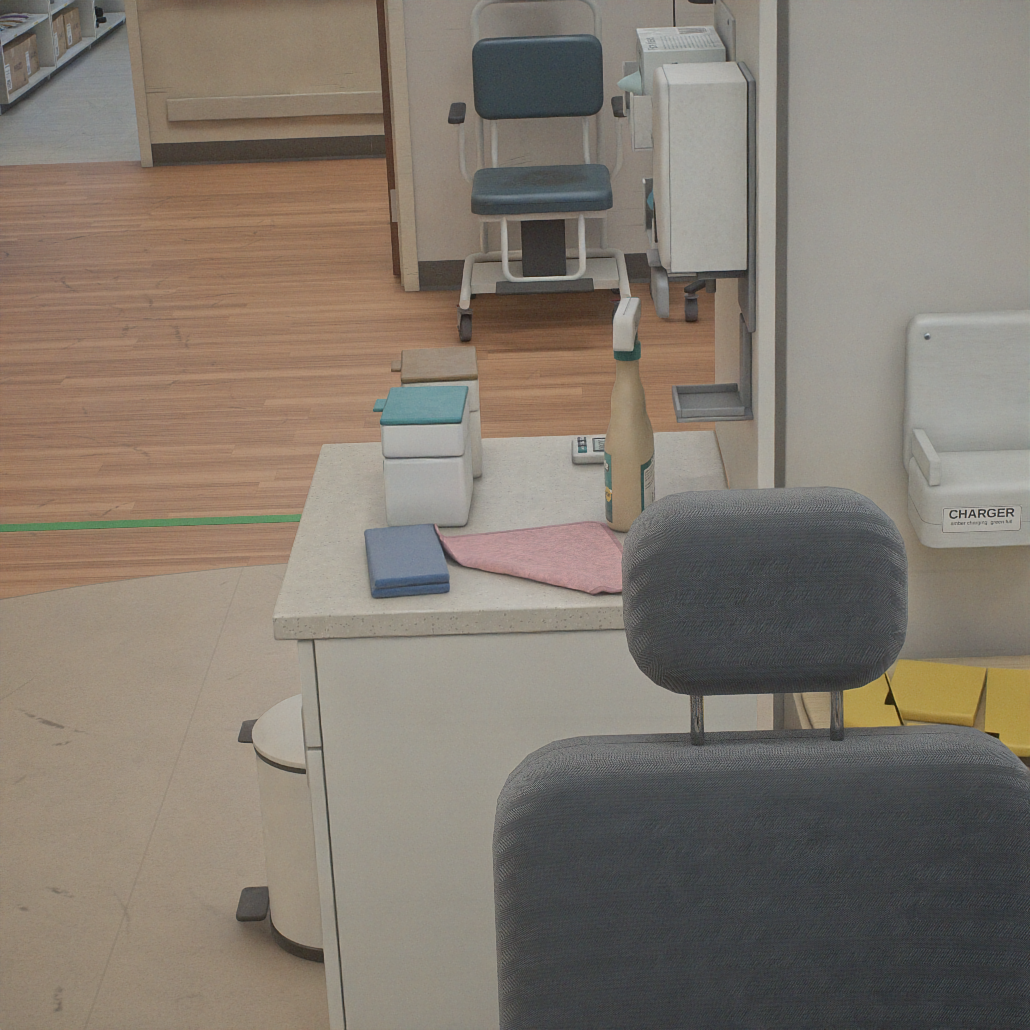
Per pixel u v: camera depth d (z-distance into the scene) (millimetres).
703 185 2166
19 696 4229
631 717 2363
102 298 7187
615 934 1740
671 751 1761
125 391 6160
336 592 2372
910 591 2542
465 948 2477
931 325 2389
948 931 1735
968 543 2351
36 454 5653
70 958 3315
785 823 1727
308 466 5471
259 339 6625
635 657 1749
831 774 1731
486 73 6642
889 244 2385
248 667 4314
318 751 2386
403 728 2371
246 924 3388
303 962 3277
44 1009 3185
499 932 1775
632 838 1731
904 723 2374
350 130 9271
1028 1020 1755
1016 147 2343
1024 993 1751
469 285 6555
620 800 1731
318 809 2413
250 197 8632
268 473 5432
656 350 6332
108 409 6003
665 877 1733
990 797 1724
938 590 2541
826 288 2405
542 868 1738
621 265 6696
